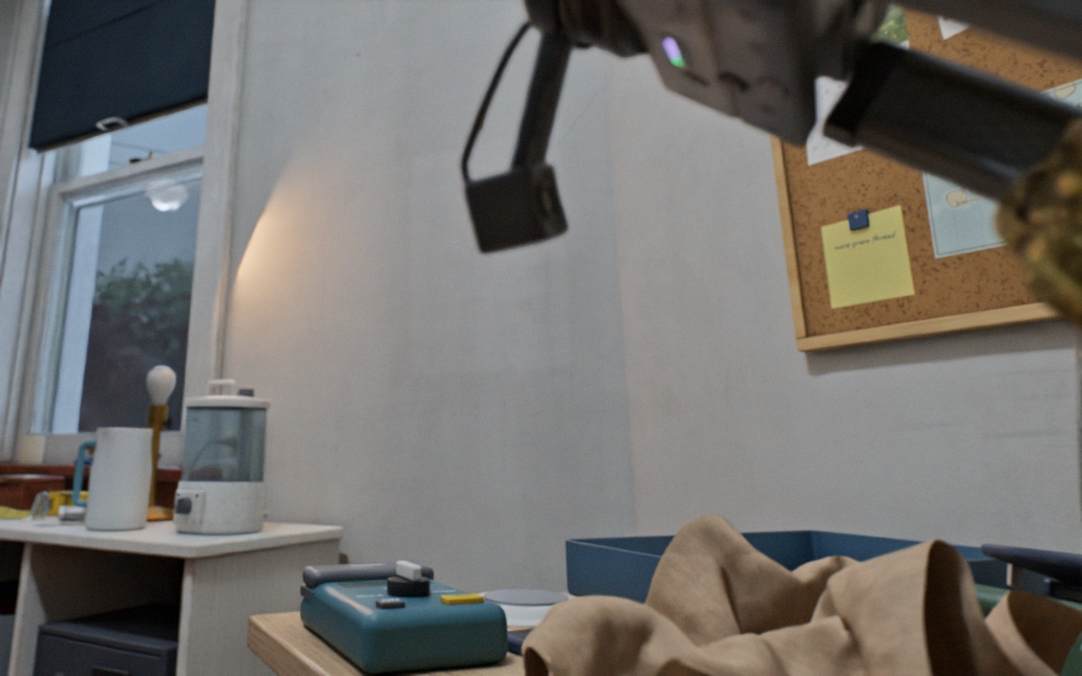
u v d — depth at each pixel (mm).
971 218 805
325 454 1552
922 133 223
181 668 1124
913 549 315
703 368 1131
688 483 1131
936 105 223
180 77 2092
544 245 1412
